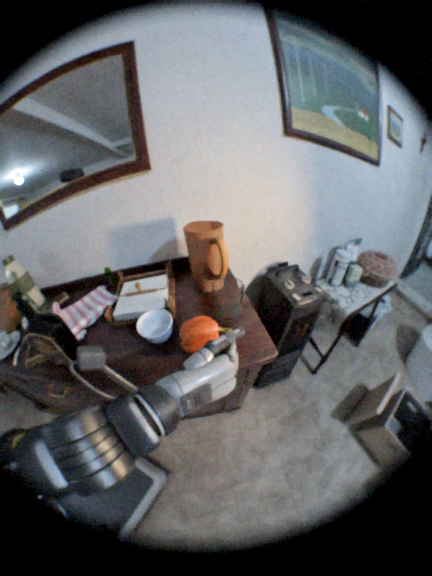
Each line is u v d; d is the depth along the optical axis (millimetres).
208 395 156
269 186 518
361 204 603
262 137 410
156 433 104
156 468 411
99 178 385
